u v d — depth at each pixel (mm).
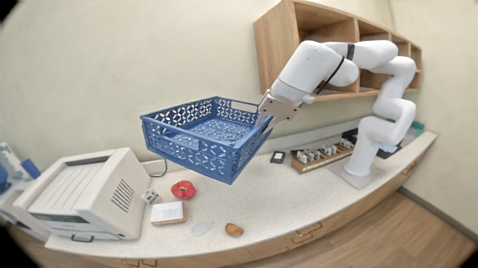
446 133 661
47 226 160
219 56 571
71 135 476
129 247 257
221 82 624
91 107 475
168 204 435
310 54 210
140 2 351
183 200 503
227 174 280
